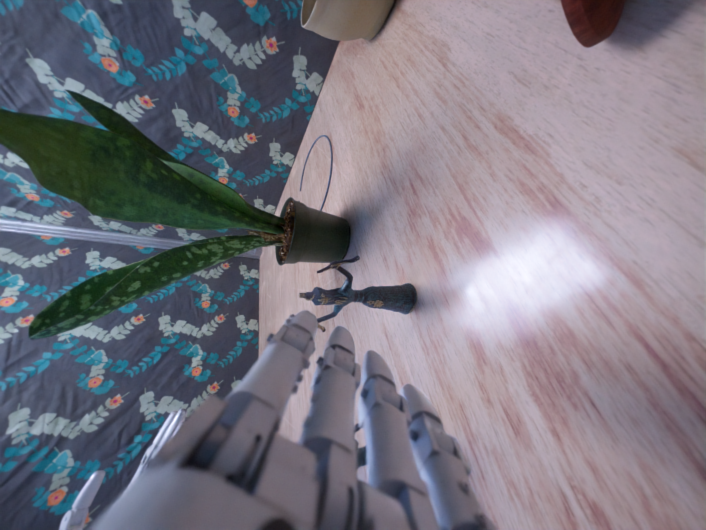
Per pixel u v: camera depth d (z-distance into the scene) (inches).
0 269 26.36
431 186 9.92
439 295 8.94
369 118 15.01
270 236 14.76
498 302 7.11
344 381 3.09
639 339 4.75
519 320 6.59
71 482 21.17
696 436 4.09
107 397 24.95
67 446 22.10
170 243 35.59
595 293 5.36
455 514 2.28
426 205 10.03
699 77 4.51
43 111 20.89
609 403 4.99
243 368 32.26
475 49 8.87
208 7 17.94
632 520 4.56
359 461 7.26
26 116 7.63
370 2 13.22
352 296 8.71
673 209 4.58
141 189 9.86
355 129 16.49
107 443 23.30
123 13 17.34
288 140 27.44
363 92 16.12
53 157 8.08
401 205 11.40
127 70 19.85
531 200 6.68
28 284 26.77
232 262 39.89
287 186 31.33
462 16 9.58
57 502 20.32
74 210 29.07
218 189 12.23
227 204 12.55
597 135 5.65
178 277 13.00
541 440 5.87
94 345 26.61
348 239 15.08
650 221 4.81
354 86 17.45
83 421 23.34
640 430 4.61
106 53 18.81
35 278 27.31
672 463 4.26
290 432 20.11
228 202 12.53
